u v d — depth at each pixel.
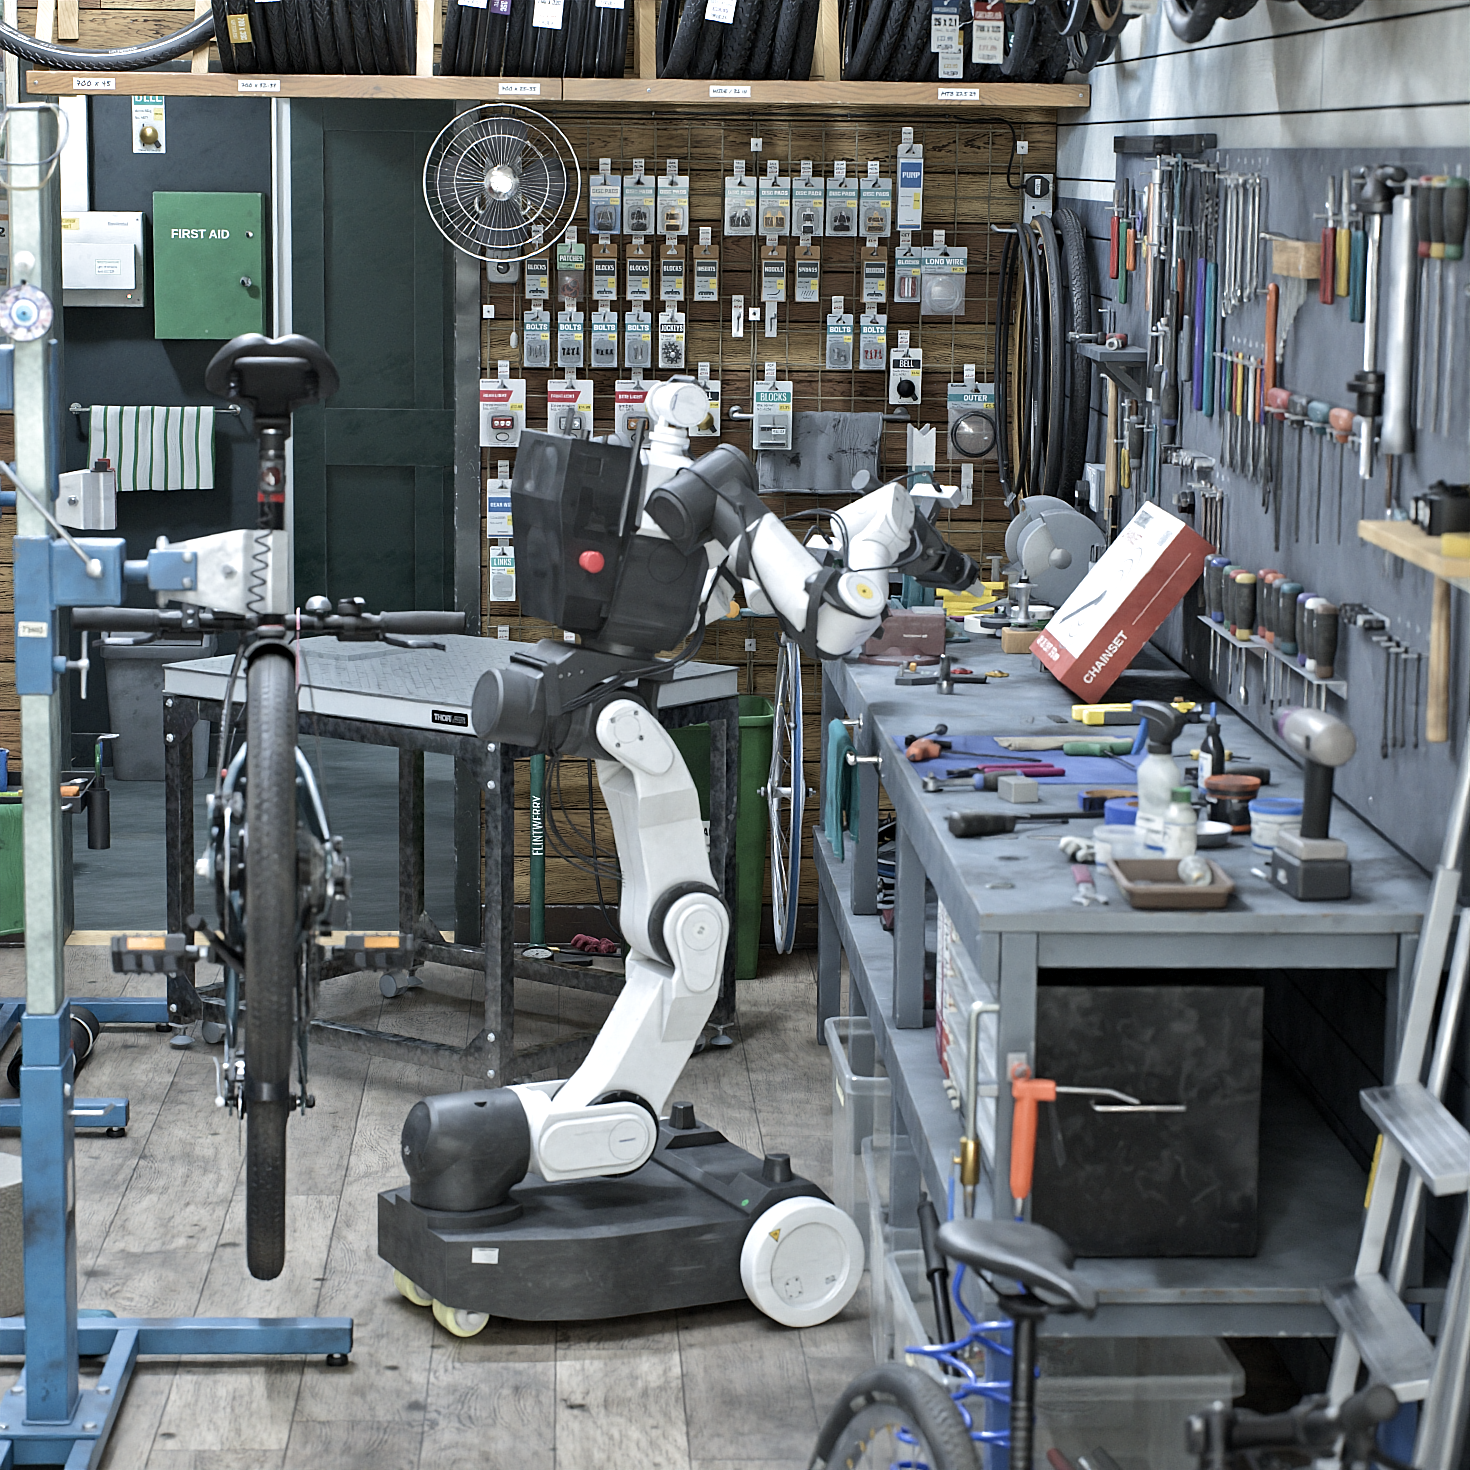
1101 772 5.411
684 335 8.277
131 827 9.916
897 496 5.668
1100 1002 4.555
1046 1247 3.810
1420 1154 4.099
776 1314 5.723
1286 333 5.433
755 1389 5.464
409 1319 5.773
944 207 8.258
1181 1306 4.512
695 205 8.233
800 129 8.216
